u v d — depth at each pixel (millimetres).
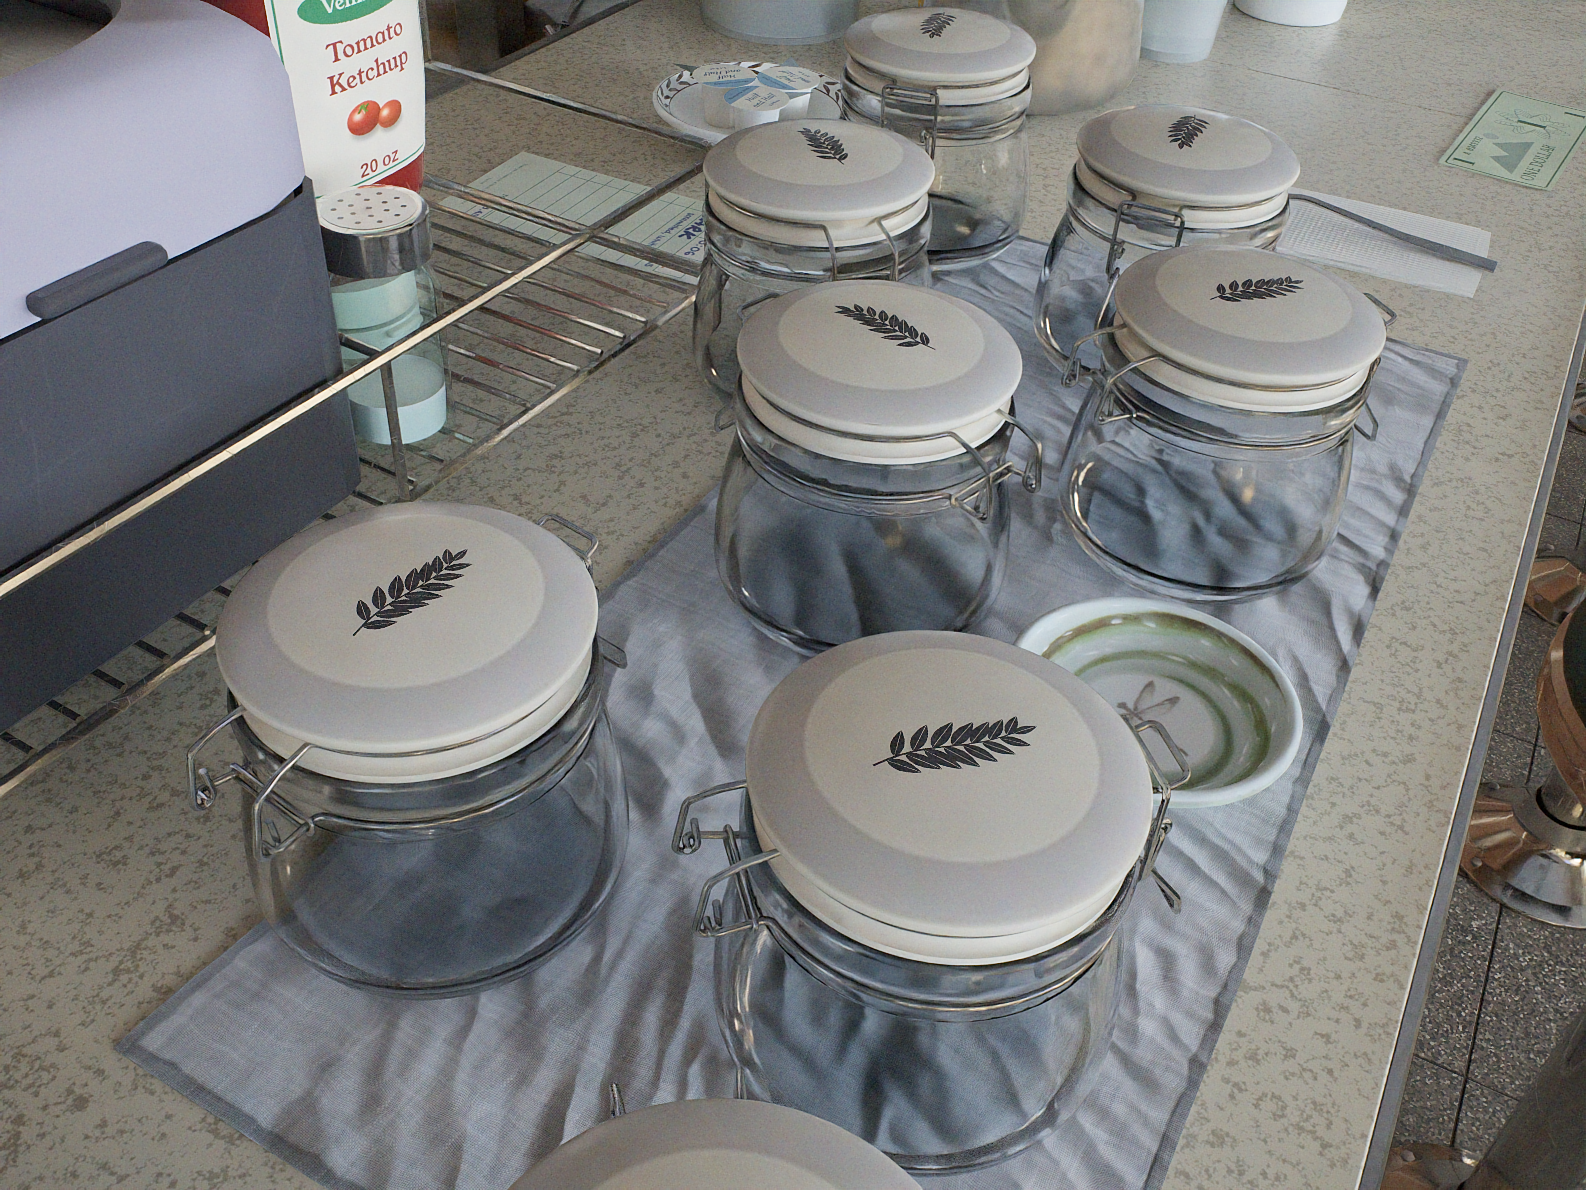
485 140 851
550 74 934
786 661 516
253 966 409
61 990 401
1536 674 2191
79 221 375
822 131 601
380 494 582
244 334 437
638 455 612
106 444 407
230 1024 395
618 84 927
